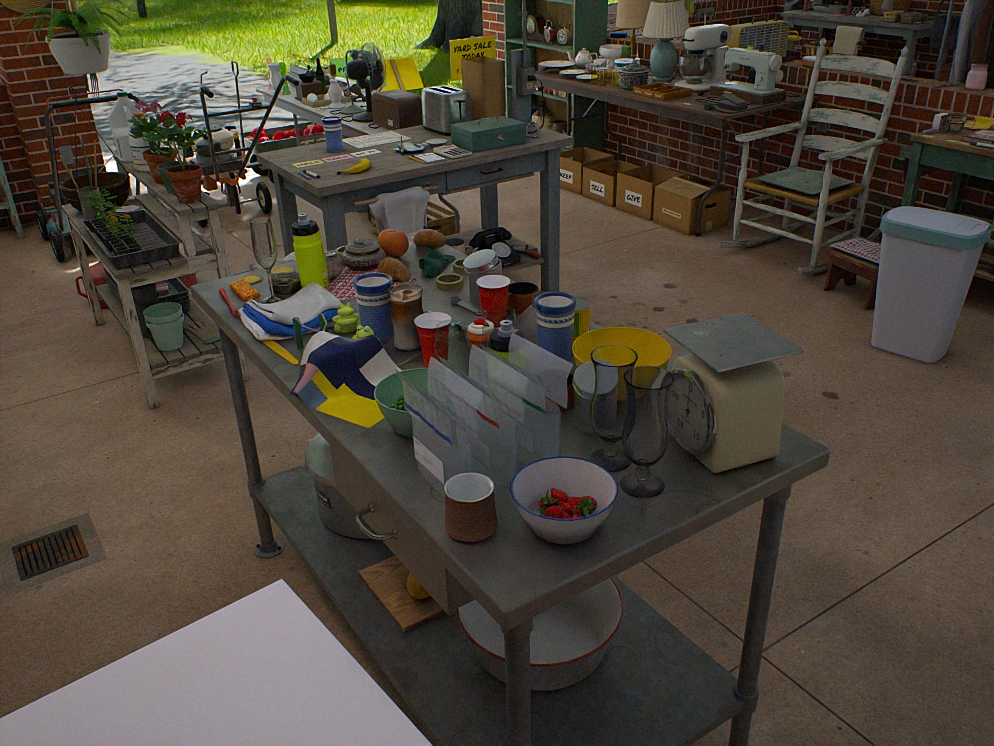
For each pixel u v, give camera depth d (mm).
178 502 3018
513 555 1358
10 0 5052
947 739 2092
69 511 2991
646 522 1420
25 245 5407
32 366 3958
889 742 2089
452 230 5203
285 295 2291
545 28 6557
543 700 1912
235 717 1178
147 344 3687
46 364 3971
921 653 2328
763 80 4893
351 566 2317
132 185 6546
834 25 7693
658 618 2118
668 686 1936
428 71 11536
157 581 2666
